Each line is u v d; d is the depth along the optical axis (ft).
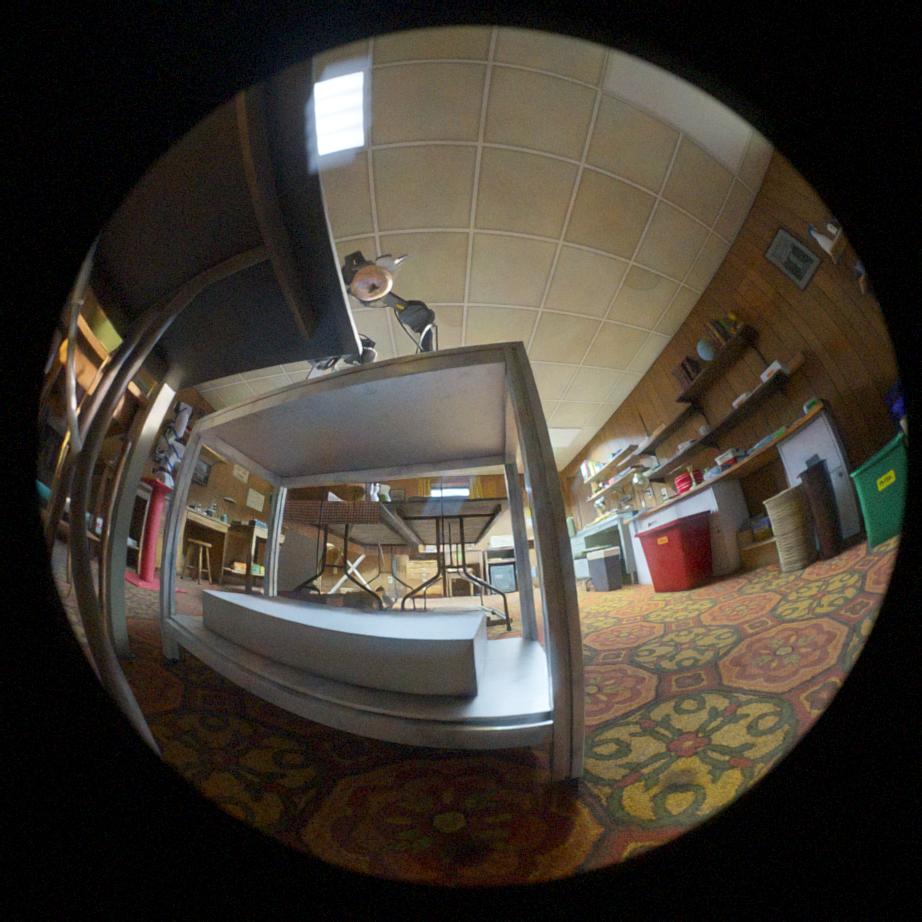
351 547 8.081
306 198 0.544
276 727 0.675
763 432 3.710
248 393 7.461
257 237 0.609
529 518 15.207
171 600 0.946
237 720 0.546
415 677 0.971
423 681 0.960
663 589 4.164
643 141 1.581
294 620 1.131
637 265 4.537
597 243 4.205
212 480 7.572
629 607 3.903
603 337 6.902
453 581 12.974
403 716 0.720
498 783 0.526
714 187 1.797
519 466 15.551
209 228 0.433
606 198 3.130
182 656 0.851
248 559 6.945
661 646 1.730
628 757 0.493
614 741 0.665
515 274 5.144
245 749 0.345
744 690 0.478
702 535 3.824
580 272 4.988
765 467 3.675
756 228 1.903
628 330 6.561
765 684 0.383
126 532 0.725
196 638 0.825
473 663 0.993
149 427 1.080
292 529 4.639
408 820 0.255
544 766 0.613
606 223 3.694
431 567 12.286
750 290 3.088
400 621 1.529
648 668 1.397
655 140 1.436
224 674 0.690
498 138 2.192
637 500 9.199
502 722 0.686
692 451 5.811
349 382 1.475
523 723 0.659
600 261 4.634
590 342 7.118
